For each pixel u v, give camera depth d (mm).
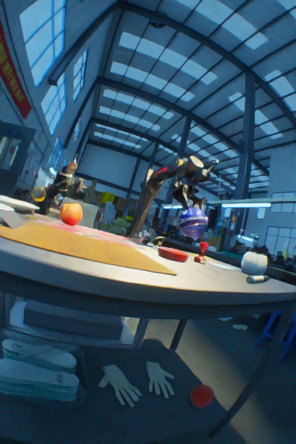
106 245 391
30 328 720
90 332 864
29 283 185
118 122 15713
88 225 1802
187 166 661
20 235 218
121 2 3872
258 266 519
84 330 852
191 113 11899
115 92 11204
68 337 786
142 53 7209
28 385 319
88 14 2938
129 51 7135
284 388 676
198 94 9847
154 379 599
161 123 14641
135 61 7894
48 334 742
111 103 12662
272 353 410
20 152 2642
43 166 6669
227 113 10675
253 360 1065
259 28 3863
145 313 242
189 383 606
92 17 3301
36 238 238
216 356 1119
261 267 518
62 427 261
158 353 816
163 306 252
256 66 6077
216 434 392
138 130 16739
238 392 708
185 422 379
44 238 257
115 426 326
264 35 4106
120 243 520
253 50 5195
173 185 610
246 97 6277
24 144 2655
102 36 5448
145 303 241
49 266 168
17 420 210
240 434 389
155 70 8455
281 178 10947
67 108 6717
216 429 402
